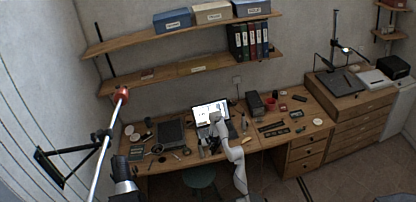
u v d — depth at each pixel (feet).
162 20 5.062
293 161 6.953
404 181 6.065
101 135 2.788
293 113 6.772
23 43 2.826
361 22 6.779
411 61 6.607
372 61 7.937
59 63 4.078
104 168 5.294
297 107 6.997
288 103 7.220
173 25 5.204
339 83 6.740
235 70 7.149
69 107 4.263
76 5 5.015
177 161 6.003
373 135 7.351
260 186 7.612
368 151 7.690
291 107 7.043
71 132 4.137
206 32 6.267
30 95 2.943
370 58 7.824
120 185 3.807
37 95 3.153
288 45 6.928
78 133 4.432
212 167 6.804
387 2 5.920
